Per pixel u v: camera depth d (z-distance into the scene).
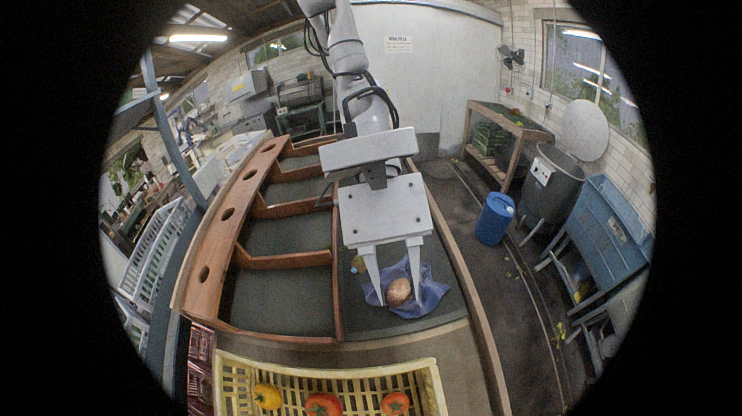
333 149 0.161
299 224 0.548
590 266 0.564
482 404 0.158
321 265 0.440
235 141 2.543
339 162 0.163
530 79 1.176
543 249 1.234
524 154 1.748
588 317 0.457
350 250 0.468
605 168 0.586
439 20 1.155
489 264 1.269
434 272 0.401
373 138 0.157
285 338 0.261
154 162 2.171
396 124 0.314
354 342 0.308
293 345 0.297
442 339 0.293
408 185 0.263
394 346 0.296
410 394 0.213
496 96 1.836
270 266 0.421
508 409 0.112
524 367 0.592
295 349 0.290
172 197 3.010
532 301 0.940
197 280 0.250
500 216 1.153
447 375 0.232
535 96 1.227
